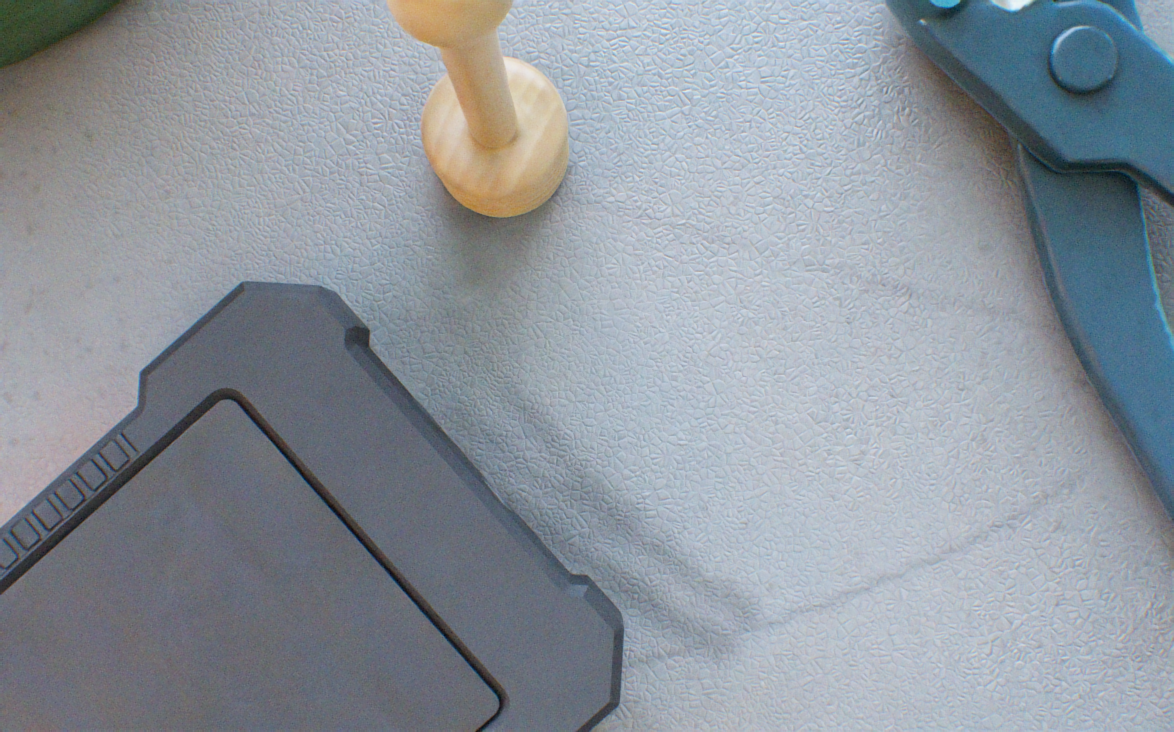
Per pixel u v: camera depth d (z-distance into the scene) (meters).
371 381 0.244
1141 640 0.261
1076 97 0.243
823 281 0.261
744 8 0.262
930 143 0.262
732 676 0.260
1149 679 0.261
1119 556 0.261
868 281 0.261
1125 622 0.261
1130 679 0.261
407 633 0.244
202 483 0.244
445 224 0.261
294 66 0.262
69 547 0.244
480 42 0.172
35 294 0.261
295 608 0.244
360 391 0.244
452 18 0.153
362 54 0.262
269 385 0.244
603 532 0.261
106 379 0.261
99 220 0.261
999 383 0.261
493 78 0.190
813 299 0.261
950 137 0.262
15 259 0.261
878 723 0.260
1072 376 0.261
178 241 0.261
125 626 0.244
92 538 0.244
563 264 0.261
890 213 0.262
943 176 0.262
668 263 0.261
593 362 0.261
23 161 0.261
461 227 0.261
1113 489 0.261
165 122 0.262
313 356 0.244
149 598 0.244
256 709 0.244
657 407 0.261
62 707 0.244
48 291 0.261
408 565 0.243
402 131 0.262
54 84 0.262
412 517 0.244
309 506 0.244
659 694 0.260
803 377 0.261
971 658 0.261
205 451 0.244
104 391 0.261
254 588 0.244
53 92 0.262
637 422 0.261
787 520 0.261
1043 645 0.261
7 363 0.261
